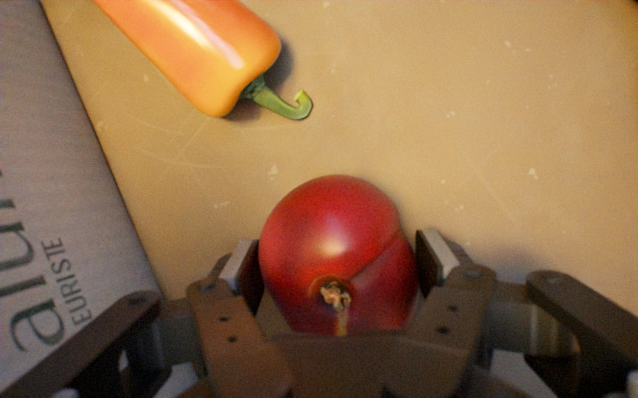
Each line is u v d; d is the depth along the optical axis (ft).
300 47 0.644
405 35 0.608
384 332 0.321
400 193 0.619
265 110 0.661
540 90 0.571
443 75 0.599
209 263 0.694
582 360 0.306
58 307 0.521
